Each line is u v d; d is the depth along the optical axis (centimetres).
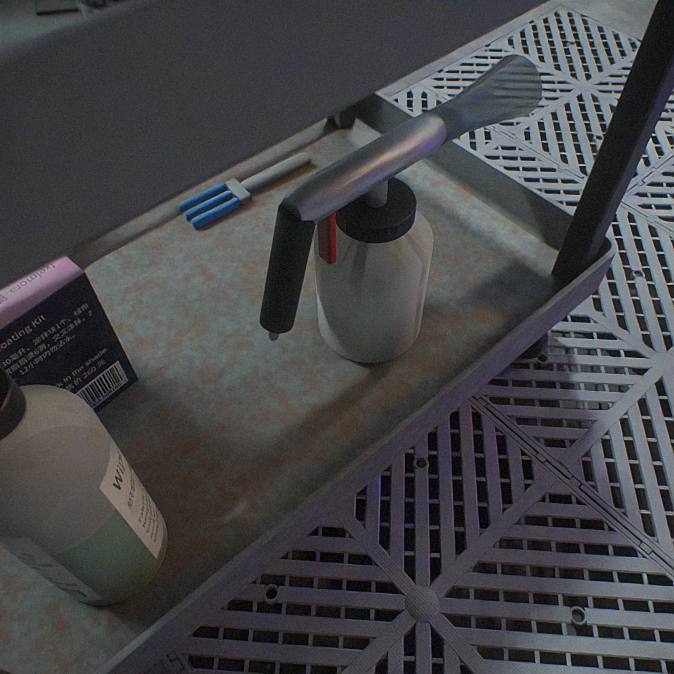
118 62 15.4
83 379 52.4
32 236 16.8
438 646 57.8
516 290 64.0
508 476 67.6
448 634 55.6
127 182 17.7
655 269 81.1
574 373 71.8
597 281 62.6
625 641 55.1
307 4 18.1
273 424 55.2
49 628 45.5
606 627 58.6
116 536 39.6
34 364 47.3
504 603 57.1
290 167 74.4
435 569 61.9
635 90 47.4
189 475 52.5
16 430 31.3
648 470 64.6
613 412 68.7
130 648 40.3
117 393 56.9
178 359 59.5
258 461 53.1
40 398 34.0
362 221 47.3
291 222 42.3
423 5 21.4
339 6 18.9
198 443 54.2
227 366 59.0
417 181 74.3
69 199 16.8
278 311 47.6
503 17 24.8
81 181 16.7
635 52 111.9
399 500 63.1
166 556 48.5
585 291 61.9
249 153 20.3
